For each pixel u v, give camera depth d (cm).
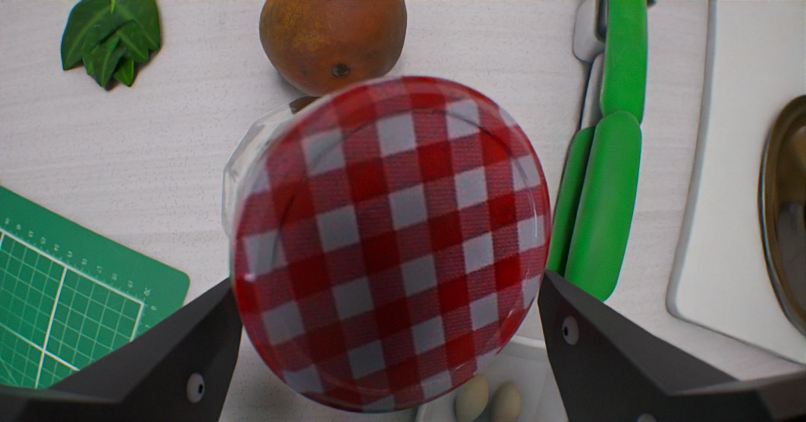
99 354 23.4
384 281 10.2
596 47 25.6
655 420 7.2
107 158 24.7
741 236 26.5
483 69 27.1
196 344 9.7
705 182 26.5
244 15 26.1
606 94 23.2
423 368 11.1
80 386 7.3
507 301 11.7
